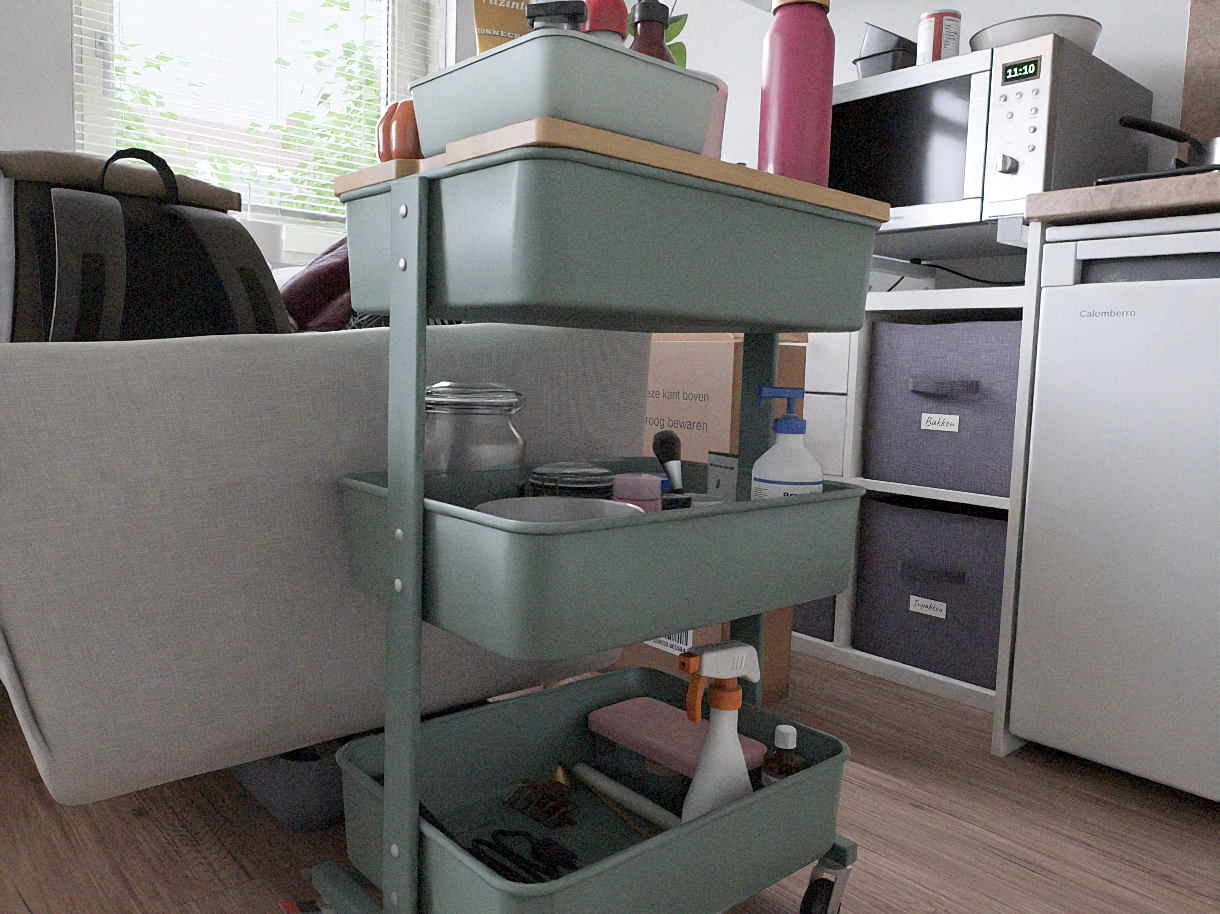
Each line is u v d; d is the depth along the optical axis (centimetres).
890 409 181.6
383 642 100.7
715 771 87.4
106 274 88.7
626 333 119.1
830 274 86.2
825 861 100.3
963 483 170.8
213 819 119.6
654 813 99.2
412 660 75.9
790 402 93.6
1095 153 161.2
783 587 85.9
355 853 89.2
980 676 169.6
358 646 98.7
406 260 74.2
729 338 179.0
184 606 86.2
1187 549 125.8
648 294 71.1
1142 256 130.9
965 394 169.6
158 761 87.7
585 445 116.5
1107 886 110.8
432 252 74.4
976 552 169.3
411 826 77.2
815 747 100.2
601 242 67.3
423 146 77.3
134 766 86.2
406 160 77.6
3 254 94.1
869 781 137.0
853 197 86.5
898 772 140.4
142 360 81.1
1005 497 165.0
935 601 175.4
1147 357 128.7
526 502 86.0
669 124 71.2
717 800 86.9
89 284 87.3
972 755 147.6
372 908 84.4
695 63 268.0
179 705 87.4
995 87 154.6
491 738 104.8
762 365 104.9
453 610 74.1
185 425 84.0
